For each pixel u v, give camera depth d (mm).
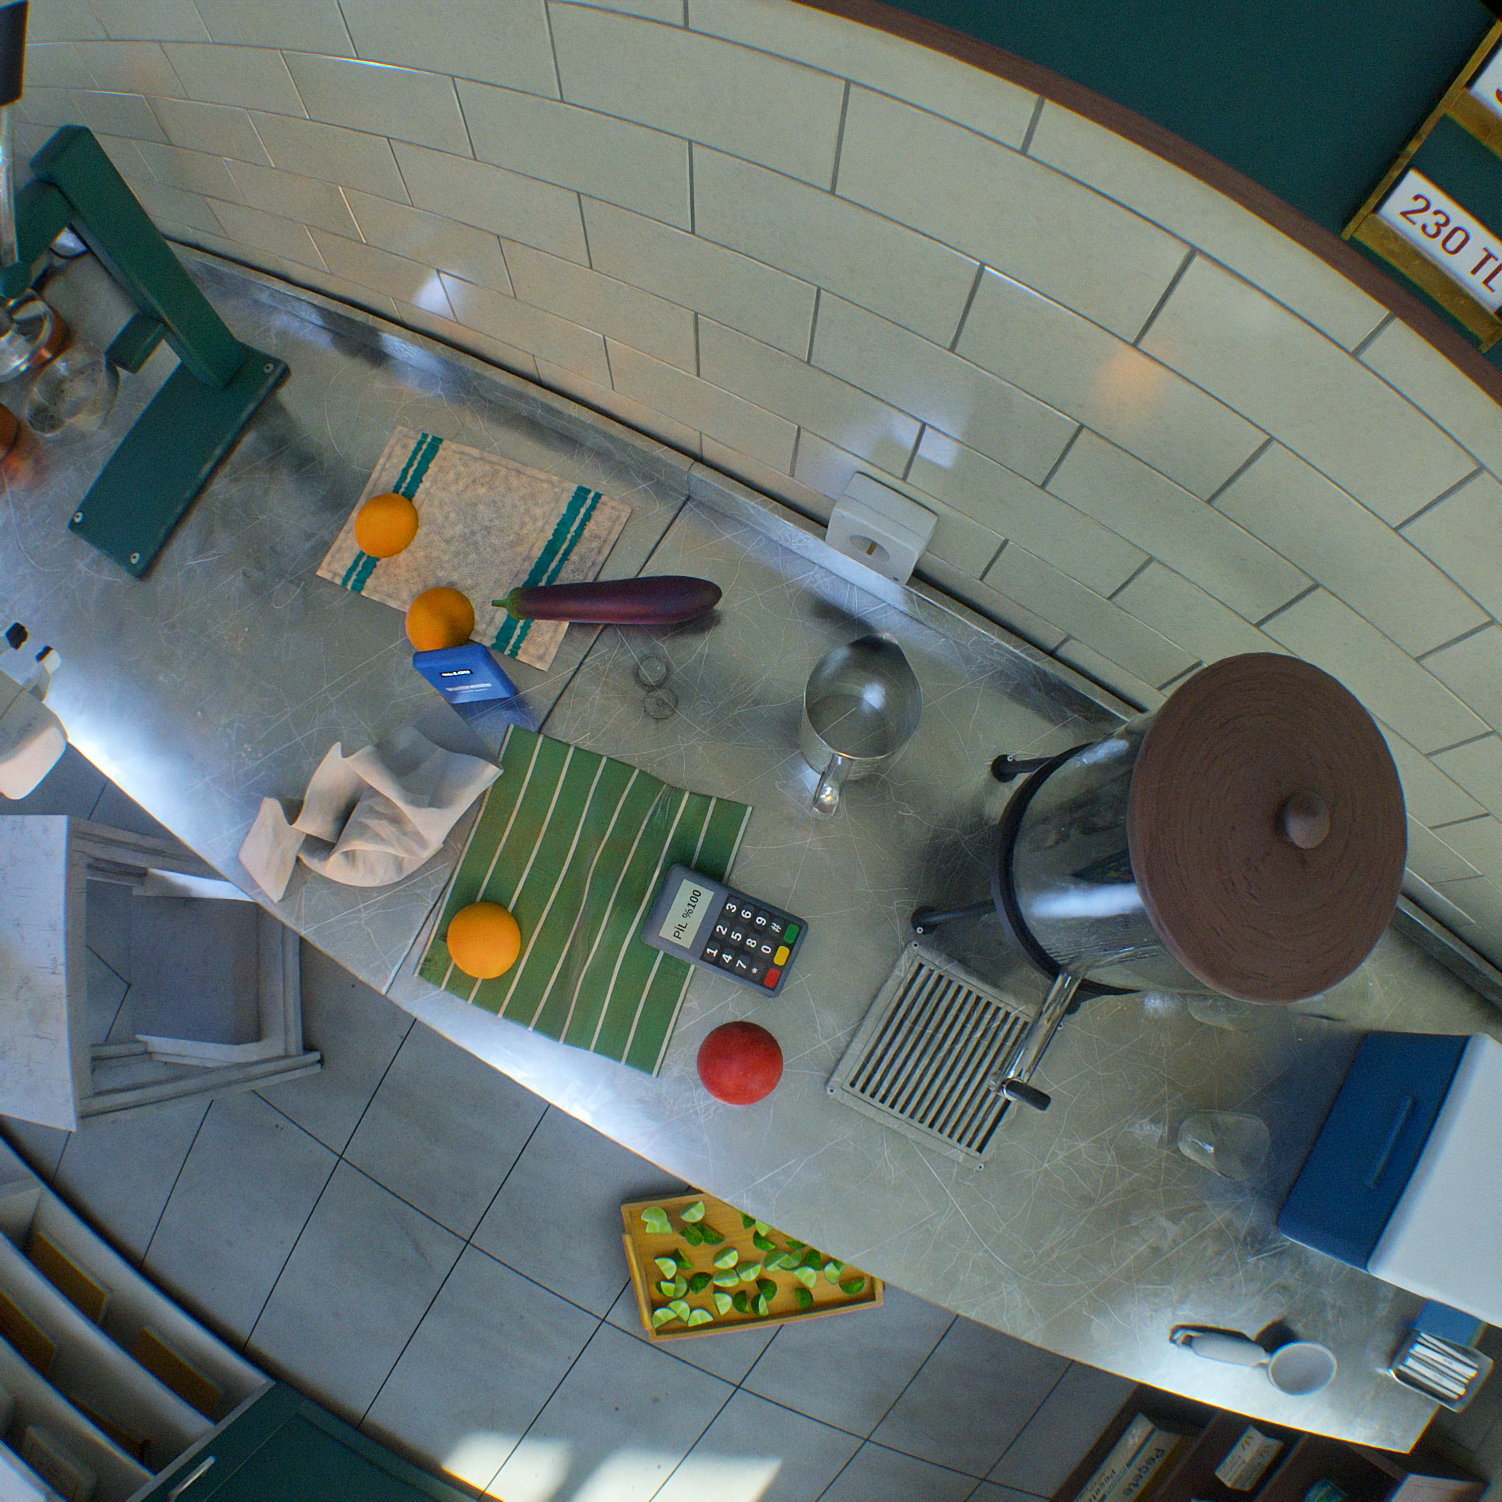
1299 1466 1064
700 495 989
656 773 958
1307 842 451
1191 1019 919
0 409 982
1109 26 283
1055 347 540
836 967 927
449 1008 915
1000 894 731
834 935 933
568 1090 903
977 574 882
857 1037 898
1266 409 472
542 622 980
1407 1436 804
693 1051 912
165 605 986
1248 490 547
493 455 1013
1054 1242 877
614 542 996
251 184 807
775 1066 887
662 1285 1650
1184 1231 877
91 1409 1221
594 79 494
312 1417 1469
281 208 839
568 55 479
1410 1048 810
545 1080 904
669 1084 906
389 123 621
